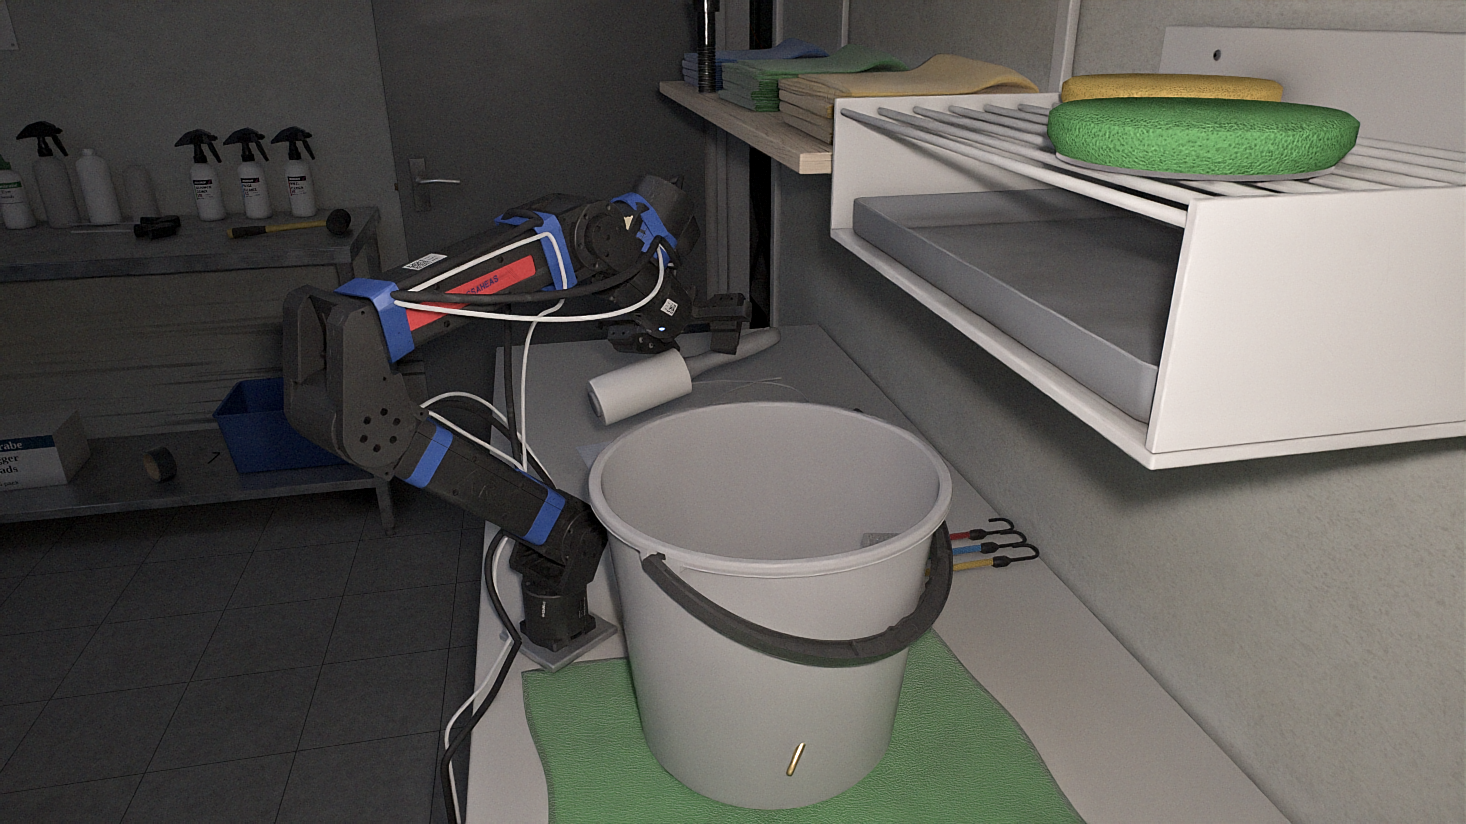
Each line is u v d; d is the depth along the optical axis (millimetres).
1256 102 494
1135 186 432
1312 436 398
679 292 919
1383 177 441
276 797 1925
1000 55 1065
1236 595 764
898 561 654
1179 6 770
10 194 2685
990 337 518
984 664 897
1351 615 653
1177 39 758
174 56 2736
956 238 726
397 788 1945
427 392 3274
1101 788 754
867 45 1472
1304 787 710
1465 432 413
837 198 764
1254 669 751
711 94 1368
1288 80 651
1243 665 763
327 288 3072
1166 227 758
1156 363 470
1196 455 387
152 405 3100
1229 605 773
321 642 2396
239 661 2328
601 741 802
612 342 990
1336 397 390
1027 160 785
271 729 2107
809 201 1858
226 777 1976
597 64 2751
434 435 731
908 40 1315
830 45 1649
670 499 845
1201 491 795
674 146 2893
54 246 2522
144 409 3099
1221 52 711
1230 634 775
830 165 819
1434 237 370
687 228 943
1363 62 592
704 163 2935
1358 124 431
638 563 665
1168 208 366
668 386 993
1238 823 721
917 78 960
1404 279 374
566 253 781
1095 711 836
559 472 1274
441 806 1901
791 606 631
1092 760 782
